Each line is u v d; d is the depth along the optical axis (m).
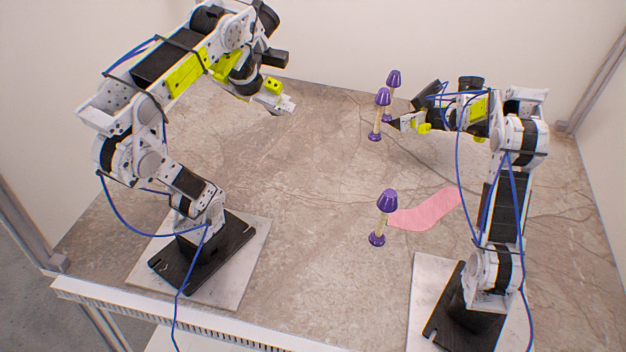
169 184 0.674
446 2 1.154
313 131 1.248
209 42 0.617
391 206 0.860
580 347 0.822
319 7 1.248
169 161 0.651
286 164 1.141
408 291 0.888
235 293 0.850
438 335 0.801
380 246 0.966
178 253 0.897
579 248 0.995
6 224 0.771
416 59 1.290
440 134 1.273
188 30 0.631
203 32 0.638
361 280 0.900
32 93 0.772
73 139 0.902
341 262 0.929
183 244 0.863
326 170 1.133
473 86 0.997
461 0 1.141
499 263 0.717
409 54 1.284
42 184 0.842
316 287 0.882
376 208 1.047
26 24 0.730
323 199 1.058
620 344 0.831
